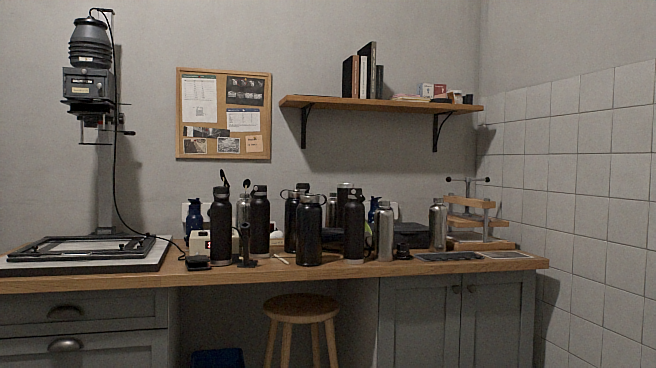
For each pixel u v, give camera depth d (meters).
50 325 1.391
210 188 2.074
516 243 2.076
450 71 2.340
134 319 1.450
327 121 2.193
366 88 2.026
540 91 1.930
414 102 2.039
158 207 2.022
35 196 1.900
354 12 2.201
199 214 1.875
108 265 1.408
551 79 1.867
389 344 1.671
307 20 2.147
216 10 2.045
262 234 1.660
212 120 2.050
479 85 2.374
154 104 1.999
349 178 2.233
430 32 2.303
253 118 2.094
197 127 2.035
